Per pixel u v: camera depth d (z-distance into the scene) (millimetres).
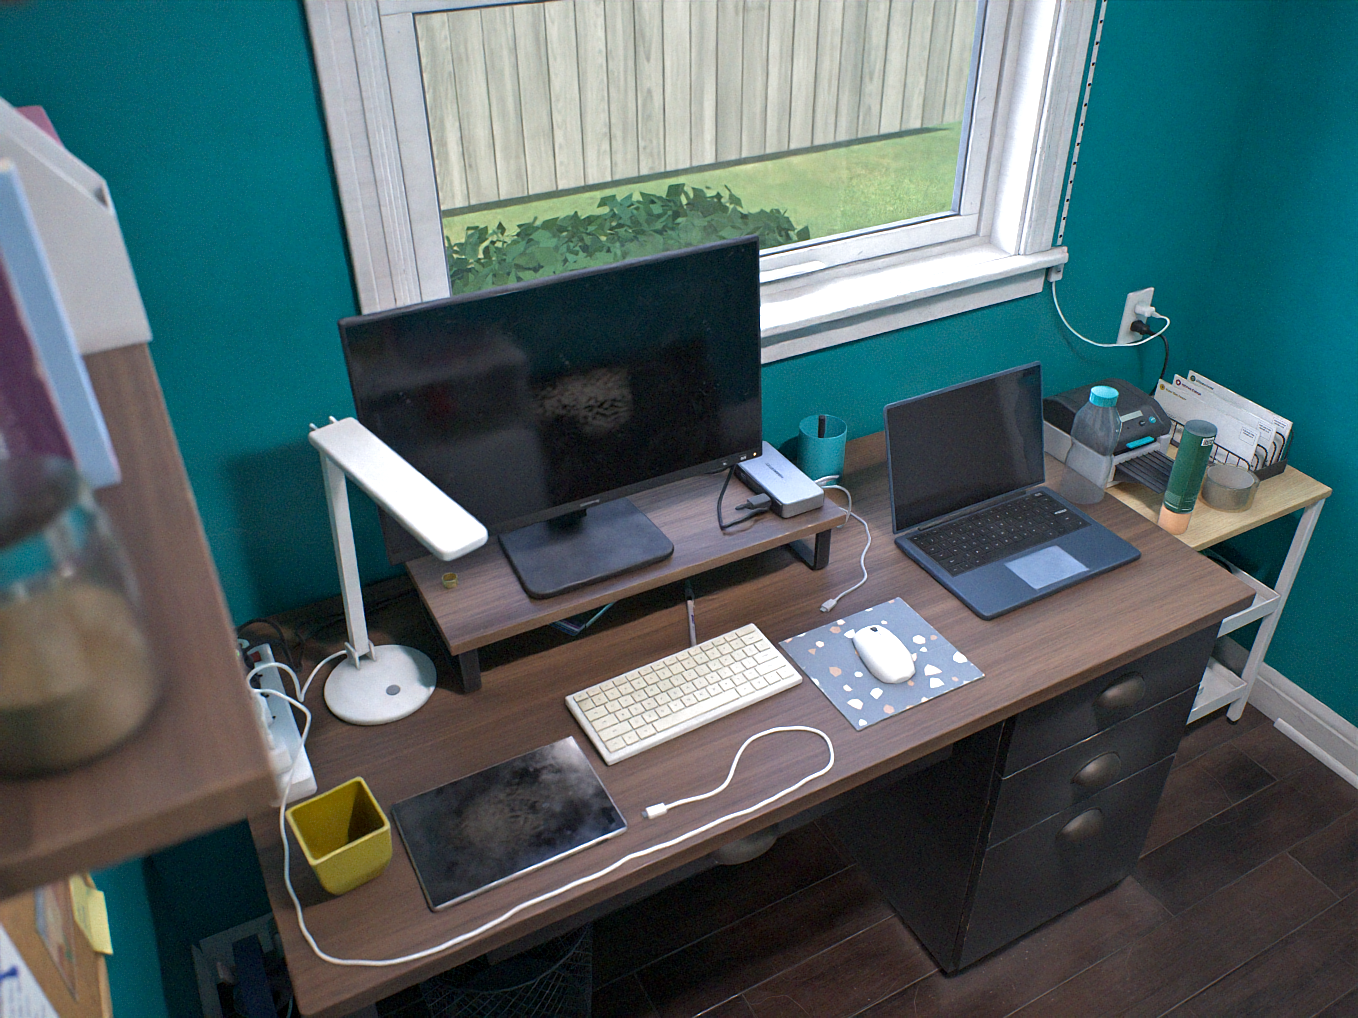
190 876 1792
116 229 798
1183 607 1608
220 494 1486
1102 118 1918
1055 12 1752
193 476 1455
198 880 1804
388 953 1151
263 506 1525
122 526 645
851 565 1693
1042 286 2041
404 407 1287
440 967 1157
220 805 489
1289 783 2288
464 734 1407
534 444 1391
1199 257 2243
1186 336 2357
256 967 1266
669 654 1529
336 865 1158
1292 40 1990
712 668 1480
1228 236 2219
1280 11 1994
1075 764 1701
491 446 1364
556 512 1452
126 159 1231
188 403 1403
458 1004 1889
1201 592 1636
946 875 1827
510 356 1324
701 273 1401
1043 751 1628
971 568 1664
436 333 1267
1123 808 1874
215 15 1202
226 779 487
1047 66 1800
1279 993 1901
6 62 1132
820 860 2137
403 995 1907
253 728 512
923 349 1993
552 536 1549
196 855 1776
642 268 1358
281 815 1266
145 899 1548
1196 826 2199
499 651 1535
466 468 1360
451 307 1262
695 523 1596
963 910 1813
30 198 762
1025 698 1461
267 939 1928
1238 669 2484
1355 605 2193
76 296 808
